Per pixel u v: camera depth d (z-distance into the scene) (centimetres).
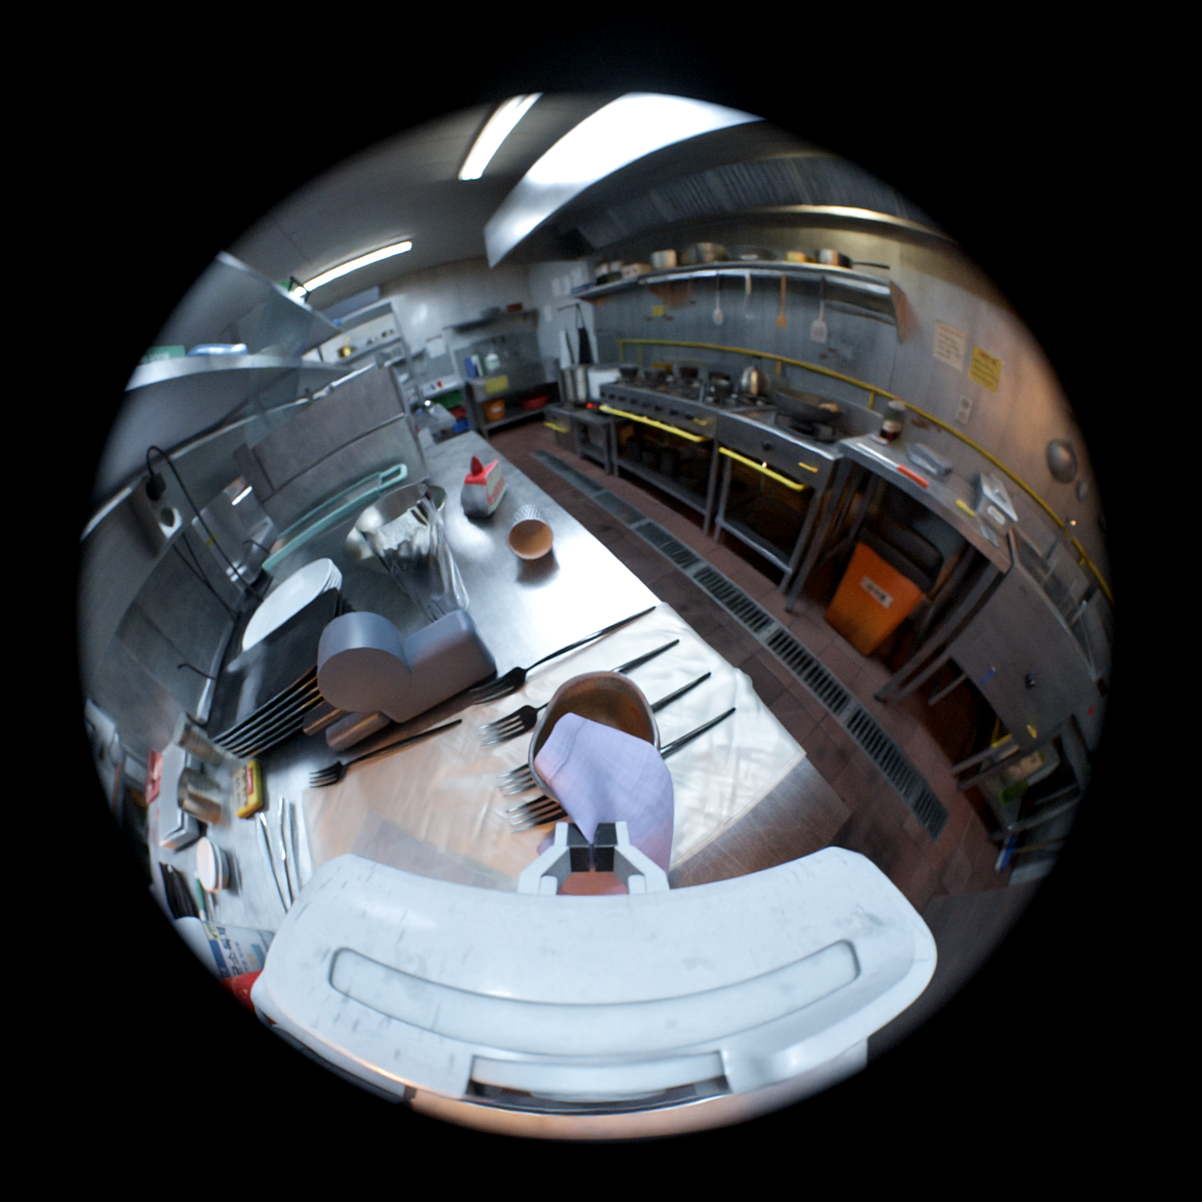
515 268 233.9
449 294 225.6
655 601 34.9
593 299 197.7
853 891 5.1
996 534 39.6
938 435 66.9
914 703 92.6
